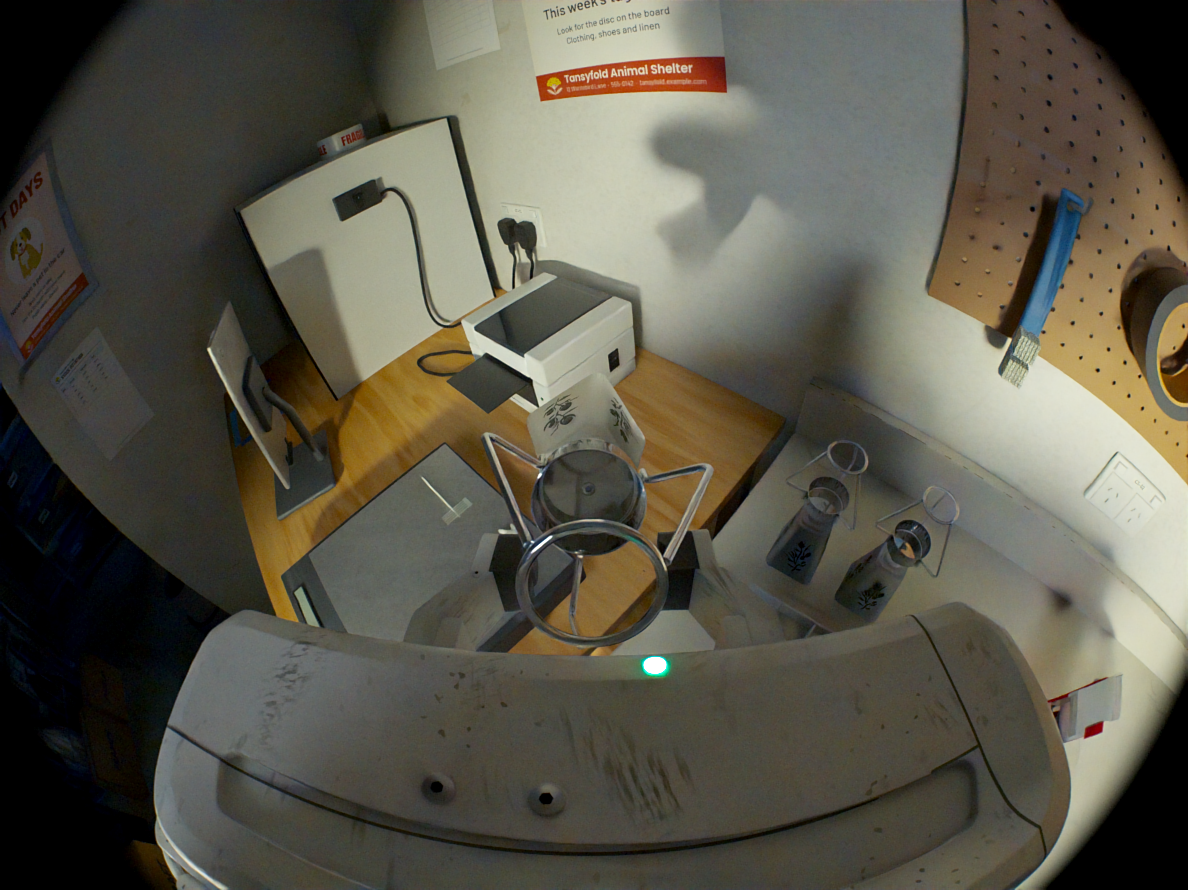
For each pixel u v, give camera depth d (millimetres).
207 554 952
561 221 656
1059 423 257
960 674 56
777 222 408
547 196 638
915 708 54
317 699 62
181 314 683
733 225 451
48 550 1030
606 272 663
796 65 270
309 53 581
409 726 61
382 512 490
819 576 413
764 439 552
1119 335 152
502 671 73
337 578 430
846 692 61
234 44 417
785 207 389
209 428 857
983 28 107
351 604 406
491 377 586
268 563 496
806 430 536
